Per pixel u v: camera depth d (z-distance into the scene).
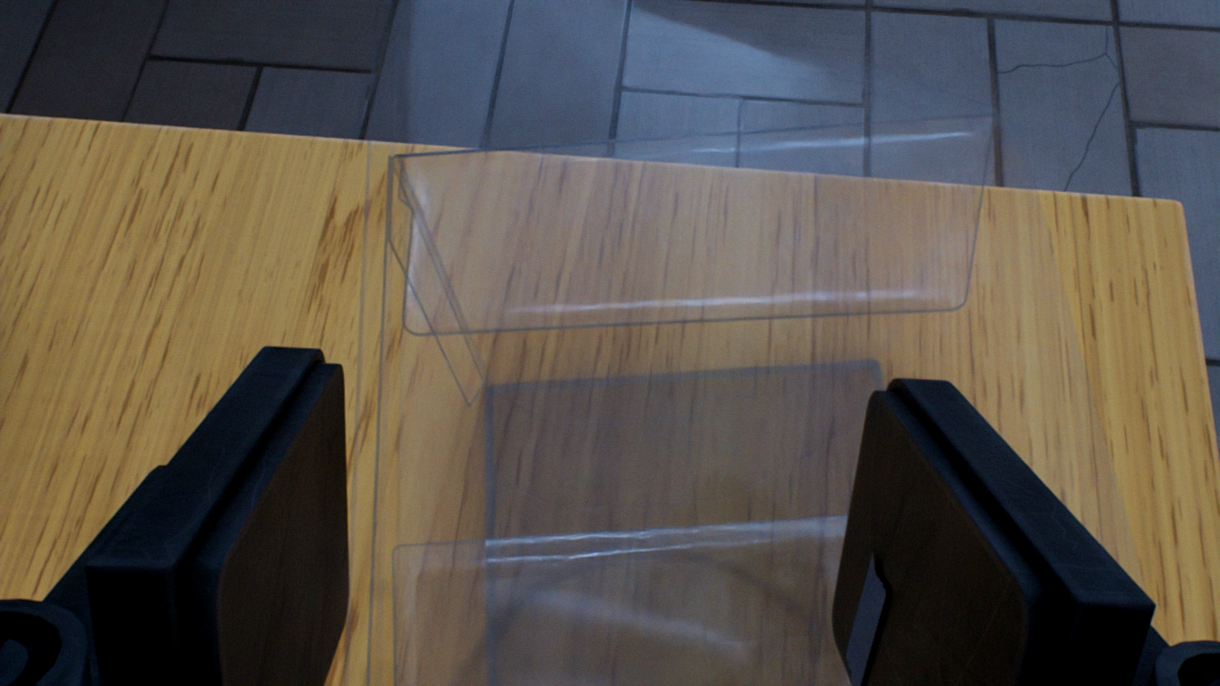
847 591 0.103
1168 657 0.062
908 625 0.086
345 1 1.065
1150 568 0.230
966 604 0.075
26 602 0.059
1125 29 1.013
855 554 0.101
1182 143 0.954
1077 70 0.994
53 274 0.273
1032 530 0.071
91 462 0.250
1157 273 0.261
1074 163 0.949
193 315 0.266
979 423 0.088
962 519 0.076
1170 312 0.257
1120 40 1.007
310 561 0.087
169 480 0.069
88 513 0.245
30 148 0.291
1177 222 0.267
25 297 0.270
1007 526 0.073
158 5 1.072
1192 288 0.260
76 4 1.076
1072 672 0.065
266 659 0.074
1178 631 0.224
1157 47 1.002
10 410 0.257
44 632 0.058
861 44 1.017
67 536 0.242
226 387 0.257
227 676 0.065
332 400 0.092
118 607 0.060
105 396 0.257
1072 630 0.063
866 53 1.014
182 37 1.052
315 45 1.042
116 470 0.249
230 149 0.288
